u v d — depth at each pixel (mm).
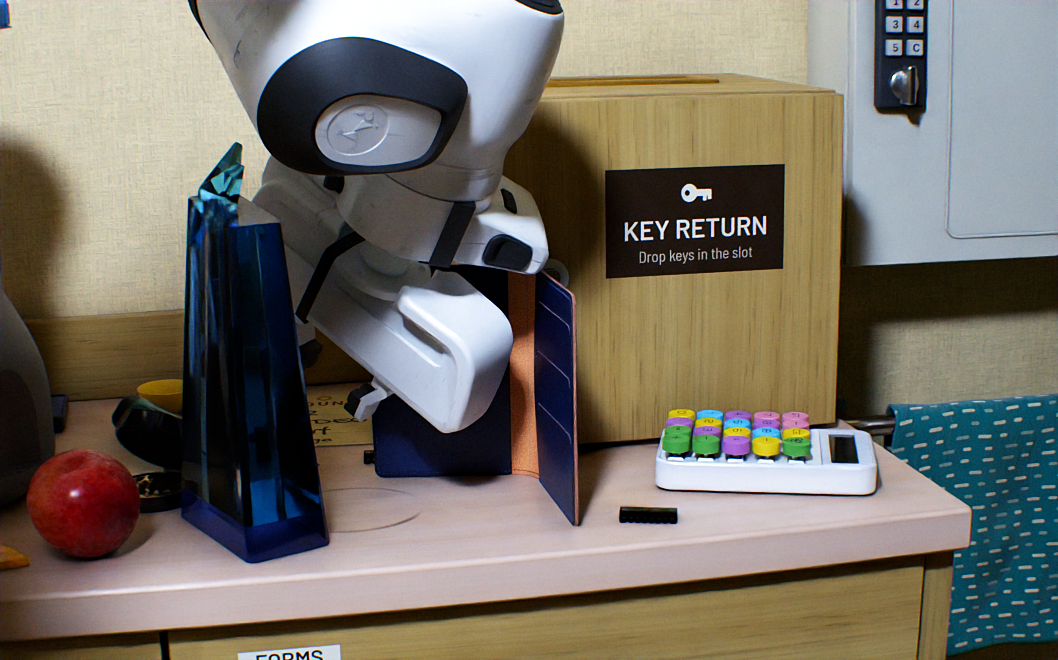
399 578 847
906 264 1344
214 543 883
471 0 771
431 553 865
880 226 1223
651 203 1016
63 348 1185
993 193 1239
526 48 791
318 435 1094
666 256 1027
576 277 1017
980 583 1345
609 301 1026
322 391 1219
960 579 1340
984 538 1333
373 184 848
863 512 916
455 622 873
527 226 900
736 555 889
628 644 901
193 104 1179
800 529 896
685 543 881
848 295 1339
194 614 826
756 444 951
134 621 819
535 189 997
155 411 947
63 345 1185
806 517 911
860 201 1214
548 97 1001
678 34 1250
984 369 1387
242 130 1192
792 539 895
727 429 980
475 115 808
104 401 1197
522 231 891
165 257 1202
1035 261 1373
